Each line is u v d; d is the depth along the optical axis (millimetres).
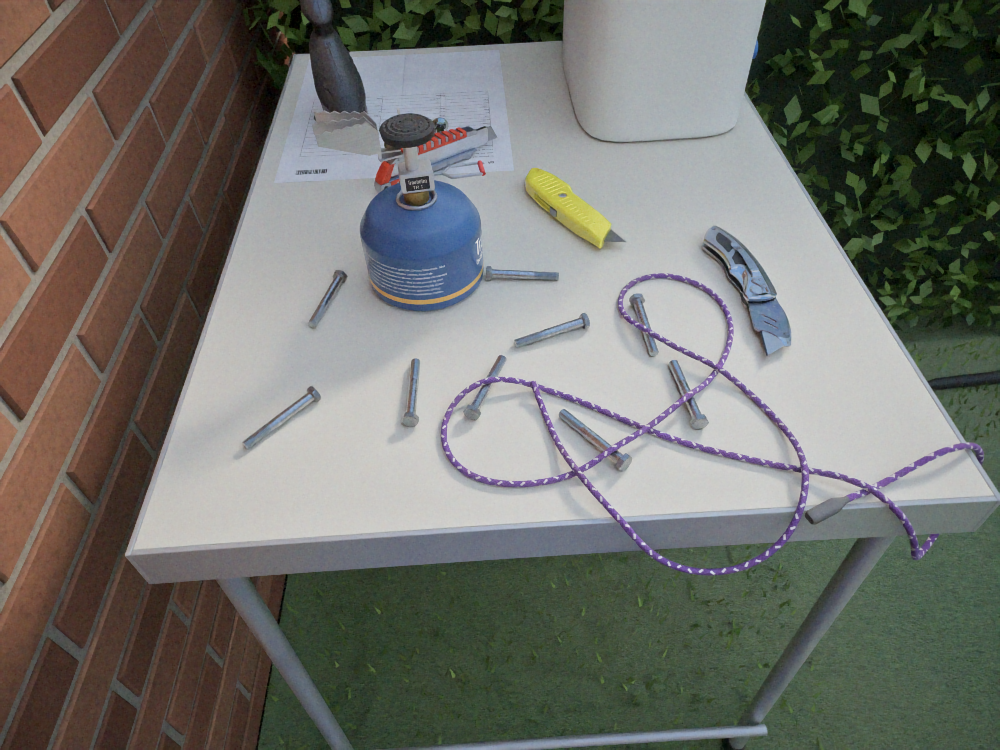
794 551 1238
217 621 929
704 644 1132
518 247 703
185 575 507
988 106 1290
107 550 683
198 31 994
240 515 501
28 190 602
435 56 1006
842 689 1083
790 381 571
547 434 542
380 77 966
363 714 1077
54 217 632
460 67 980
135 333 759
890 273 1539
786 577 1206
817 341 601
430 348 609
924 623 1148
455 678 1108
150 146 824
